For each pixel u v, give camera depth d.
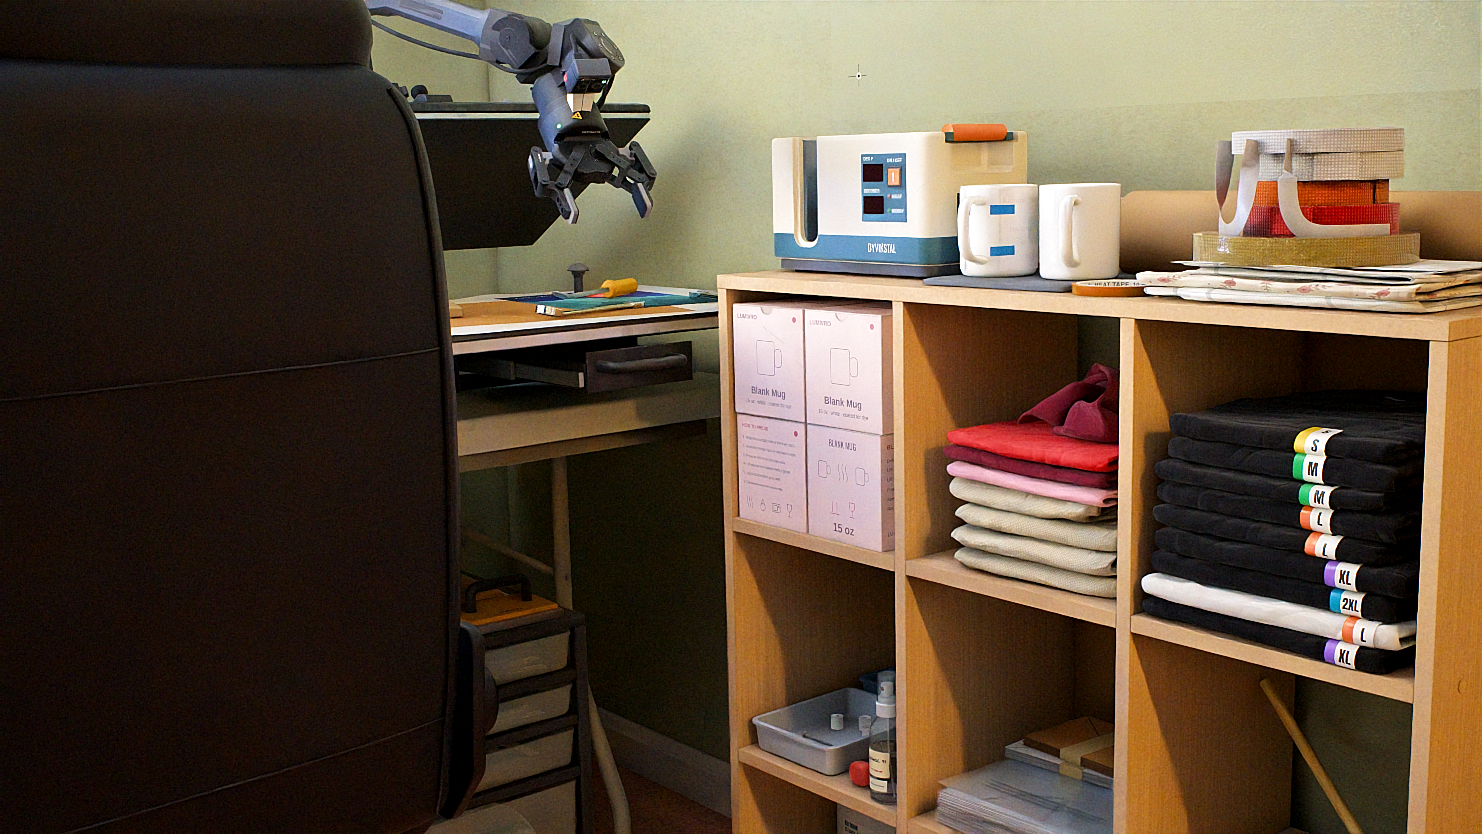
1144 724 1.540
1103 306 1.486
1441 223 1.441
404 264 1.277
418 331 1.304
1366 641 1.316
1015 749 1.815
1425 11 1.547
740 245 2.400
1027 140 1.950
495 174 2.379
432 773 1.413
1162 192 1.706
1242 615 1.404
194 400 1.182
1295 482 1.365
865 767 1.865
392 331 1.284
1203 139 1.758
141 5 1.105
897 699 1.770
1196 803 1.613
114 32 1.098
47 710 1.159
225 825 1.273
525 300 2.238
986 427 1.704
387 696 1.359
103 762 1.196
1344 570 1.325
